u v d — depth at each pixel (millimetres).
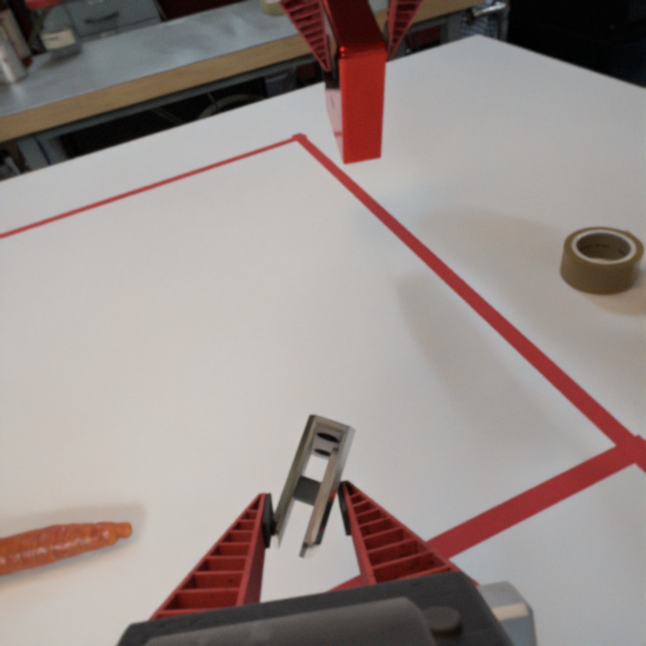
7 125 852
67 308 505
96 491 351
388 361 395
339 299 455
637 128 590
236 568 156
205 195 629
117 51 1024
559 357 374
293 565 296
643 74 2690
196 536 317
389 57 382
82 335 472
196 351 434
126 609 292
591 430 329
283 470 341
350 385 384
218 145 729
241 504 328
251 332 441
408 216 532
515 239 479
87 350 456
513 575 275
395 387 376
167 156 727
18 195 708
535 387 358
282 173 640
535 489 306
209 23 1077
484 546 288
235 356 423
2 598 307
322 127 720
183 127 796
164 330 460
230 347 432
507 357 381
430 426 348
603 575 269
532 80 729
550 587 268
